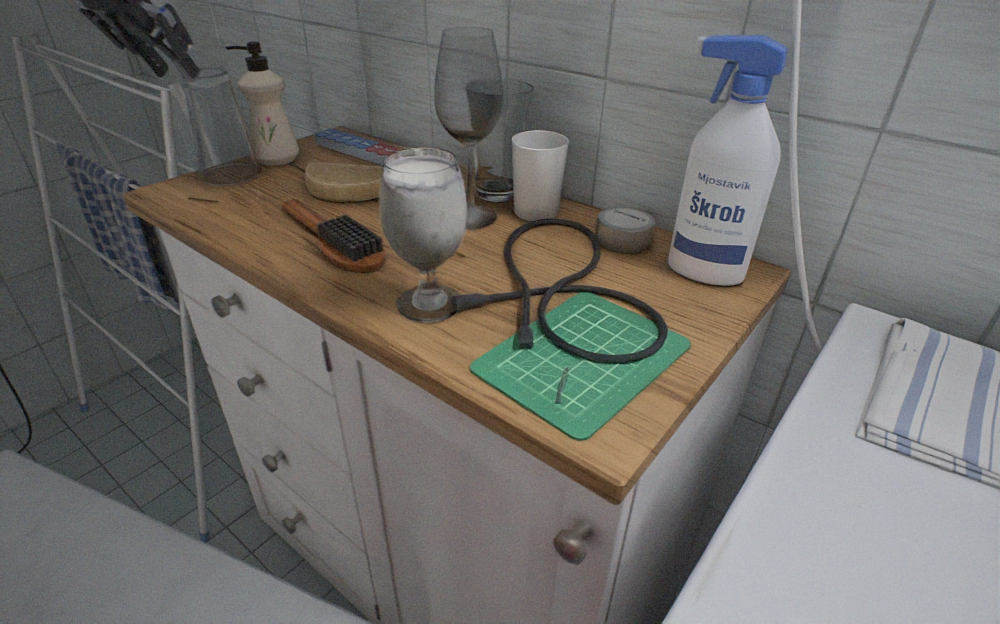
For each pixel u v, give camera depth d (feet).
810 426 1.586
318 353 2.428
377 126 3.434
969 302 1.951
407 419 2.201
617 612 2.162
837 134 1.976
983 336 1.975
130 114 5.130
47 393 5.449
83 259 5.267
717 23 2.057
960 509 1.375
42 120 4.663
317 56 3.498
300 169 3.035
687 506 2.554
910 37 1.747
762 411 2.640
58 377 5.473
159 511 4.626
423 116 3.162
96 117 4.940
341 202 2.727
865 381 1.734
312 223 2.455
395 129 3.348
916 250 1.981
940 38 1.705
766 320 2.340
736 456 2.846
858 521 1.347
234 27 3.904
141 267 4.009
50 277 5.115
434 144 3.203
